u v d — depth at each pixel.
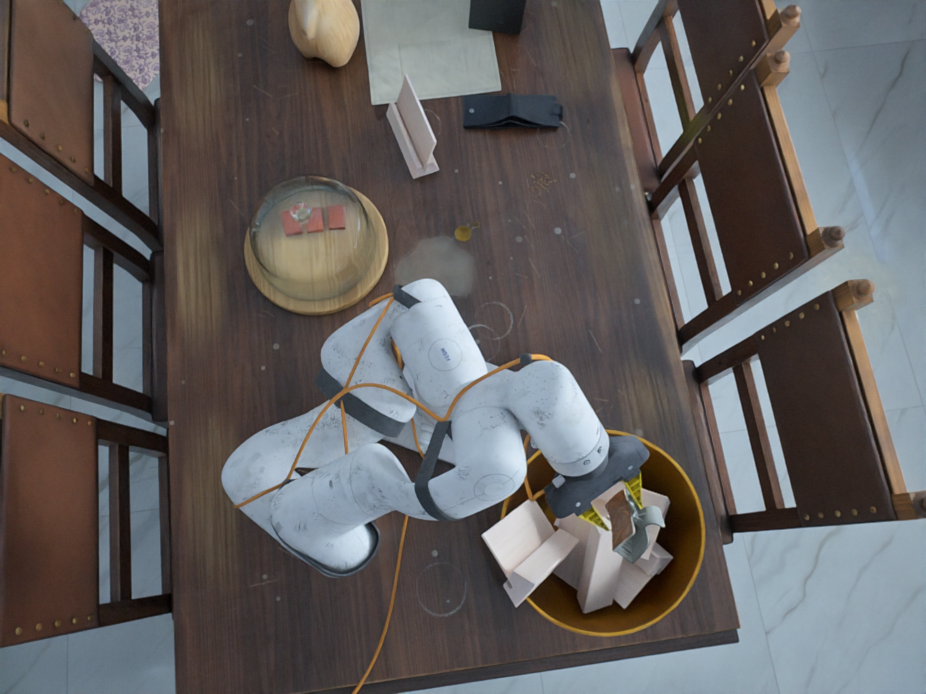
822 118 2.244
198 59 1.389
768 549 1.889
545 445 0.769
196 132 1.346
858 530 1.905
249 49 1.396
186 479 1.172
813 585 1.866
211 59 1.389
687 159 1.447
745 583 1.865
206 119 1.353
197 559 1.139
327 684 1.092
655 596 1.054
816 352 1.130
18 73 1.192
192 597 1.123
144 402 1.477
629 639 1.114
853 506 1.078
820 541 1.896
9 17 1.215
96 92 2.240
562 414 0.730
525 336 1.245
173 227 1.293
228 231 1.292
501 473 0.712
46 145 1.237
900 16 2.351
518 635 1.114
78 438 1.180
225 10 1.420
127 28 2.292
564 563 1.099
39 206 1.221
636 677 1.801
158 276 1.578
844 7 2.358
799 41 2.321
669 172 1.628
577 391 0.745
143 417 1.523
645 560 1.049
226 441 1.190
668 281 1.619
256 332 1.241
